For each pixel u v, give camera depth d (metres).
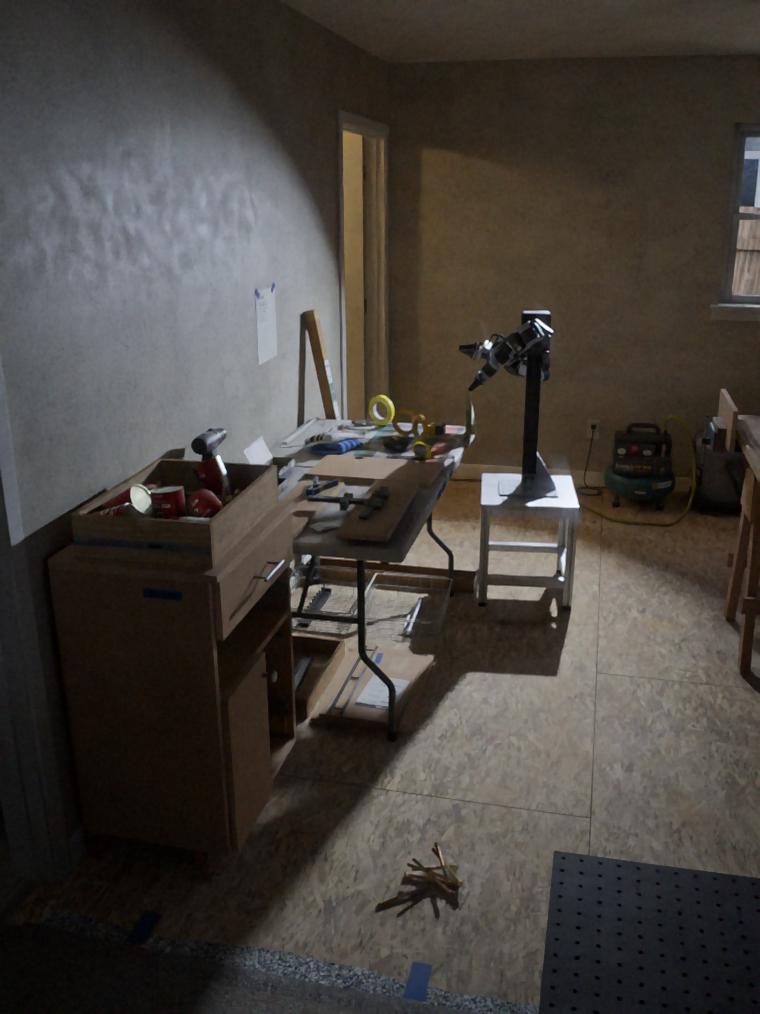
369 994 2.042
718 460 5.014
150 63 2.562
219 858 2.459
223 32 3.019
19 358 2.087
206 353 3.092
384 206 5.378
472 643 3.681
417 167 5.346
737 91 4.825
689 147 4.968
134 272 2.574
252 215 3.397
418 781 2.813
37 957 2.142
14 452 2.095
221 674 2.338
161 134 2.662
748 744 2.979
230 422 3.340
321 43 4.024
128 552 2.182
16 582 2.115
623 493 5.159
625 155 5.059
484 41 4.456
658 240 5.156
